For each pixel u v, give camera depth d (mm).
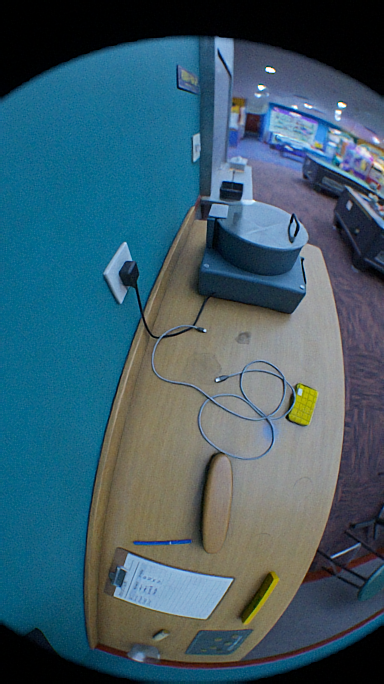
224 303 585
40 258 155
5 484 128
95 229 228
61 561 190
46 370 207
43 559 147
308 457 425
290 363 516
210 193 786
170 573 313
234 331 551
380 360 1471
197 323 560
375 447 1180
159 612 244
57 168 112
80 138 107
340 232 2264
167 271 566
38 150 73
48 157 90
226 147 1021
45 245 154
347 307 1686
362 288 1808
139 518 378
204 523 334
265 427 458
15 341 151
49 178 111
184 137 369
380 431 1226
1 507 111
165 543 347
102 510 354
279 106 3253
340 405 470
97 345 323
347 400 1349
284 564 311
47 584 122
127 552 335
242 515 380
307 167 2738
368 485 1062
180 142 362
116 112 114
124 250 314
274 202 2457
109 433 389
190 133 393
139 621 214
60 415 243
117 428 416
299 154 4891
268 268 464
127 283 336
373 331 1589
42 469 199
